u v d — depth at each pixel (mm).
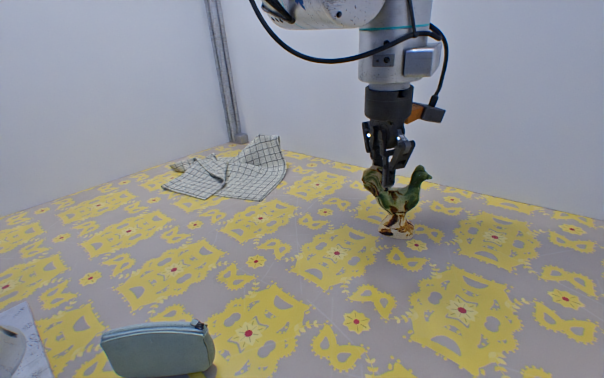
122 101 894
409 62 398
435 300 415
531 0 510
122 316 430
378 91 447
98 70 832
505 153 618
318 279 469
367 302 421
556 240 512
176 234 617
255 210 685
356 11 351
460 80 624
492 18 553
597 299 397
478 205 633
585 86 504
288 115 995
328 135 912
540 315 381
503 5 537
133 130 935
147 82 934
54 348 390
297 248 545
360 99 795
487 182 661
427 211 626
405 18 382
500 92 586
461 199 661
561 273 443
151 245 588
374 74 427
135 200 780
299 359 352
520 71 554
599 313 378
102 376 350
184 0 962
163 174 937
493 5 546
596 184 540
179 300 450
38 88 746
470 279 446
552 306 392
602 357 328
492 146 629
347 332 380
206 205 725
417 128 721
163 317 423
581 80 505
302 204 694
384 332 376
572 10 483
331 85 840
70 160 830
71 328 417
